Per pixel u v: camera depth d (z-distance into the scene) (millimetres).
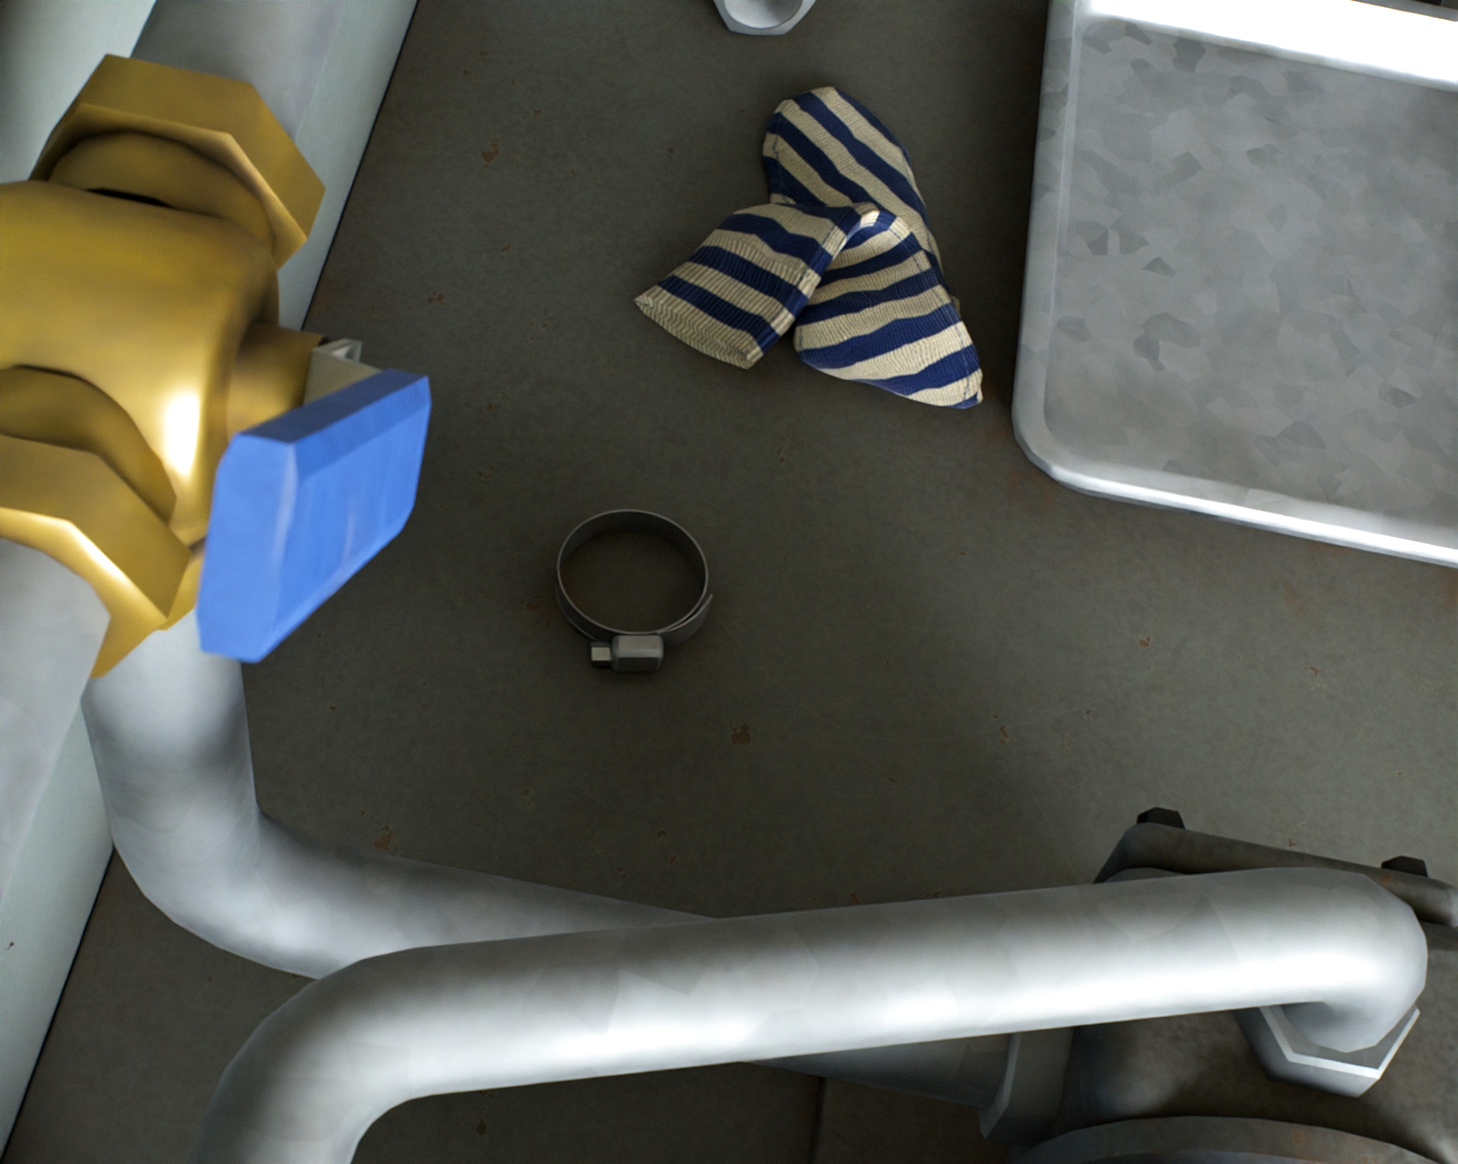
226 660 425
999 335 808
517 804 665
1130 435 785
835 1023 410
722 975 405
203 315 332
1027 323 772
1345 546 771
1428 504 786
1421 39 912
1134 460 779
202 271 335
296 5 393
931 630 725
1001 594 738
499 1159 600
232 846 481
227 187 361
